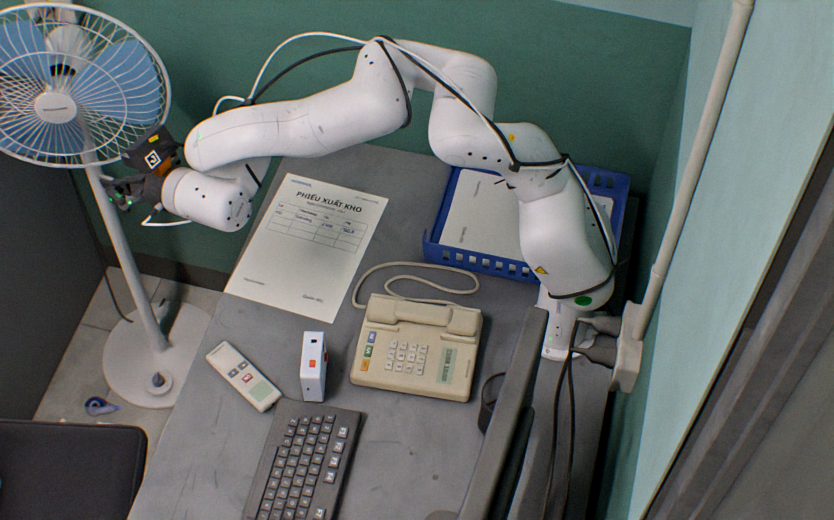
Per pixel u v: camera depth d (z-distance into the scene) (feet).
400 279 5.911
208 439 5.276
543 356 5.597
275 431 5.263
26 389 7.827
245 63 6.436
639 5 5.301
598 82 5.823
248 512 4.967
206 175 4.859
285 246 6.043
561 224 4.460
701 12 4.899
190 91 6.787
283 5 5.949
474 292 5.861
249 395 5.378
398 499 5.091
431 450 5.259
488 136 4.218
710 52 4.141
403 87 4.303
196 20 6.222
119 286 8.844
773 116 2.381
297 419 5.283
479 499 3.658
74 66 5.778
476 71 4.425
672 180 4.825
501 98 6.131
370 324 5.546
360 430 5.325
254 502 5.001
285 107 4.506
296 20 6.024
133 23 6.375
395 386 5.392
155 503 5.047
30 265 7.537
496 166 4.337
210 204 4.718
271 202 6.246
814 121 1.906
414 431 5.325
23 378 7.746
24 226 7.328
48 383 8.200
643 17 5.358
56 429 6.326
